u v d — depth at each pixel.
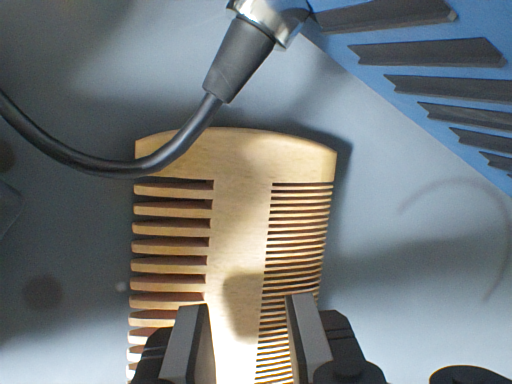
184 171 0.140
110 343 0.155
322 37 0.129
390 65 0.113
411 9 0.086
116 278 0.151
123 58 0.138
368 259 0.173
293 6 0.110
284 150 0.146
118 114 0.141
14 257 0.142
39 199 0.140
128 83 0.140
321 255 0.161
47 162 0.139
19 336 0.147
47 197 0.141
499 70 0.089
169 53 0.141
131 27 0.137
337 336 0.119
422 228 0.177
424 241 0.178
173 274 0.153
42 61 0.133
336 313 0.130
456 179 0.176
